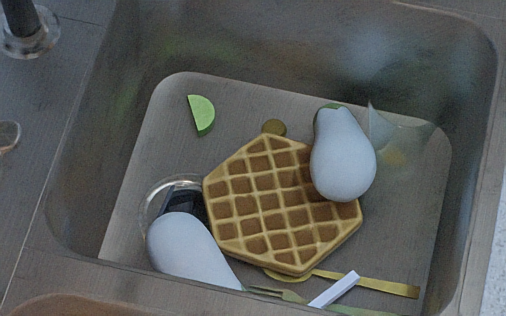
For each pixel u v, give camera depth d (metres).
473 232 0.987
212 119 1.232
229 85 1.266
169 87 1.266
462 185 1.096
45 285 0.964
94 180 1.123
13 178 1.005
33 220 0.988
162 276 0.968
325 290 1.170
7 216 0.989
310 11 1.127
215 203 1.184
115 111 1.146
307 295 1.168
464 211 1.029
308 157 1.218
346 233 1.171
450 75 1.164
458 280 0.970
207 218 1.240
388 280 1.175
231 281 1.118
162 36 1.206
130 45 1.151
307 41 1.174
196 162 1.229
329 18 1.130
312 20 1.140
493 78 1.056
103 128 1.118
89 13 1.076
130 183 1.216
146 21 1.167
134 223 1.199
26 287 0.963
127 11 1.117
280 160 1.215
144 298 0.960
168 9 1.170
